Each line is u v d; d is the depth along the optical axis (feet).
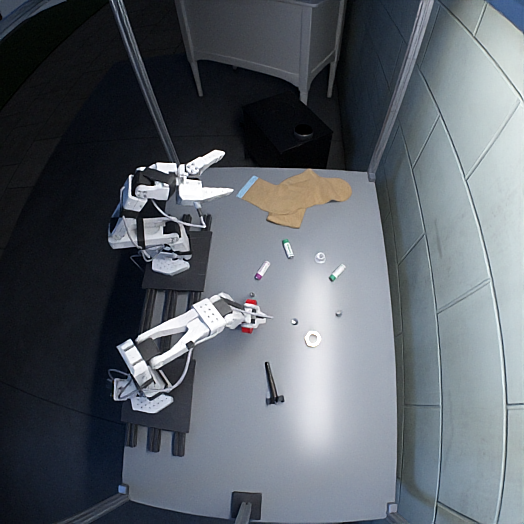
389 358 2.047
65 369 4.278
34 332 4.548
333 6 4.576
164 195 1.535
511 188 1.186
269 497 1.650
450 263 1.805
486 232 1.410
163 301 2.279
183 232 2.052
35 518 2.977
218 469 1.740
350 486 1.662
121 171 6.119
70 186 6.024
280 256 2.426
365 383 1.978
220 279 2.351
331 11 4.627
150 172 1.500
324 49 5.298
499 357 1.193
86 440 3.777
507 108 1.146
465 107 1.557
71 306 4.777
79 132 6.883
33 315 4.692
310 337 2.139
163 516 3.309
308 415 1.898
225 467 1.747
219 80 7.506
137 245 1.789
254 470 1.737
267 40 4.893
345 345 2.104
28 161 7.265
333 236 2.495
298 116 4.634
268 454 1.786
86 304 4.794
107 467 3.608
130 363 1.204
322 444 1.805
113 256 5.198
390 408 1.888
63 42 11.540
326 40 5.148
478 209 1.491
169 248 2.110
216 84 7.419
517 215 1.146
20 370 4.219
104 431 3.864
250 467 1.747
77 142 6.699
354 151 5.101
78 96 8.575
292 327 2.175
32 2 0.696
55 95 8.840
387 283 2.301
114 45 10.289
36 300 4.825
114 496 1.502
